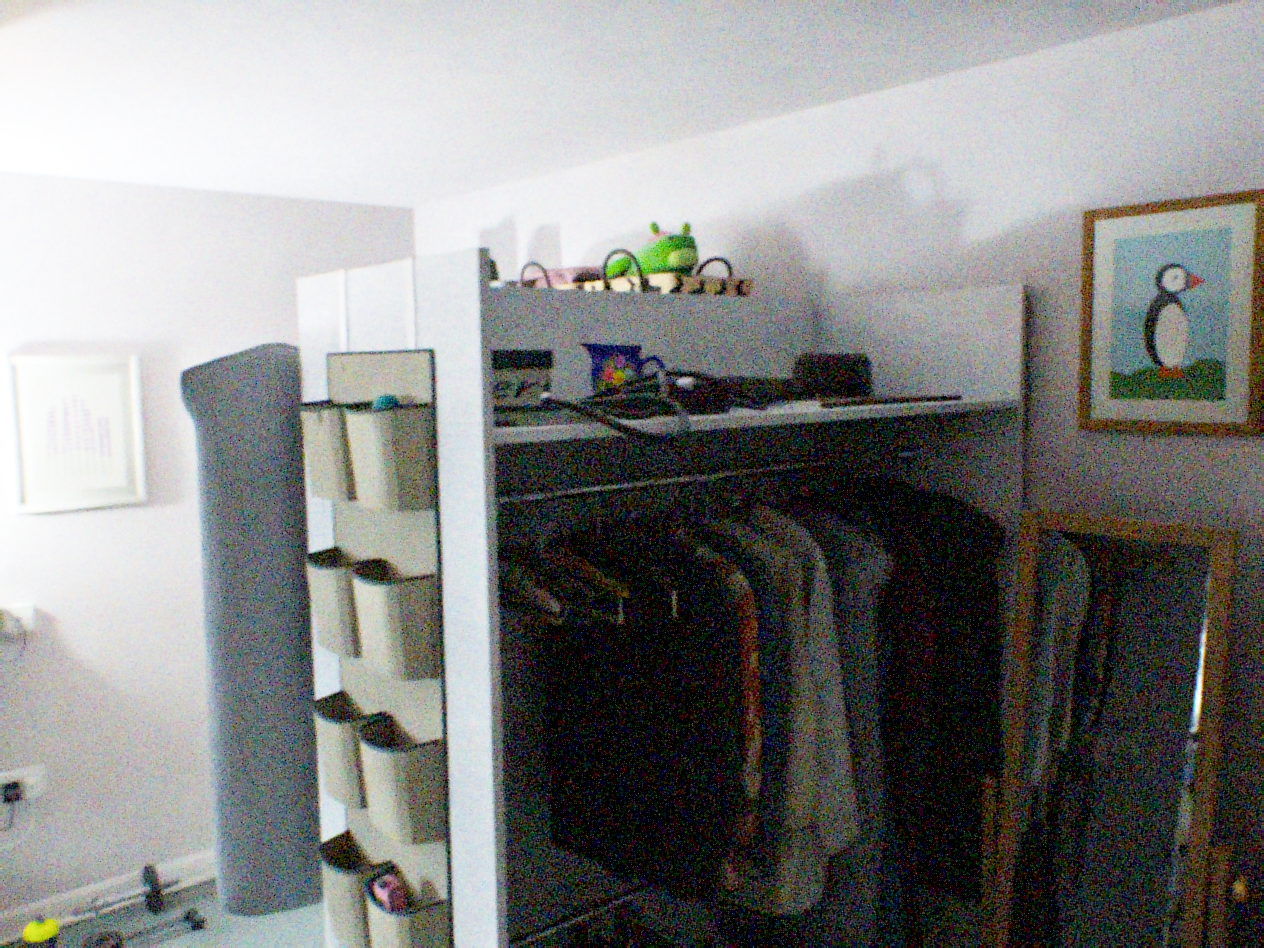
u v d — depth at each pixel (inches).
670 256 101.07
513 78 92.51
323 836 74.85
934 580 90.04
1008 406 87.18
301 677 75.42
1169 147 79.54
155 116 104.31
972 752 89.45
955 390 92.89
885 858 84.11
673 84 95.32
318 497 65.52
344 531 68.09
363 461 59.77
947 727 90.35
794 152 107.27
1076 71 84.54
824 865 79.40
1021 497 89.38
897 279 98.91
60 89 93.82
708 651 69.76
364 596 60.46
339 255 159.65
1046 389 88.41
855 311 100.55
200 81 91.92
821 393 91.45
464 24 77.70
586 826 75.19
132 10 73.58
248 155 123.99
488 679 56.20
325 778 67.43
